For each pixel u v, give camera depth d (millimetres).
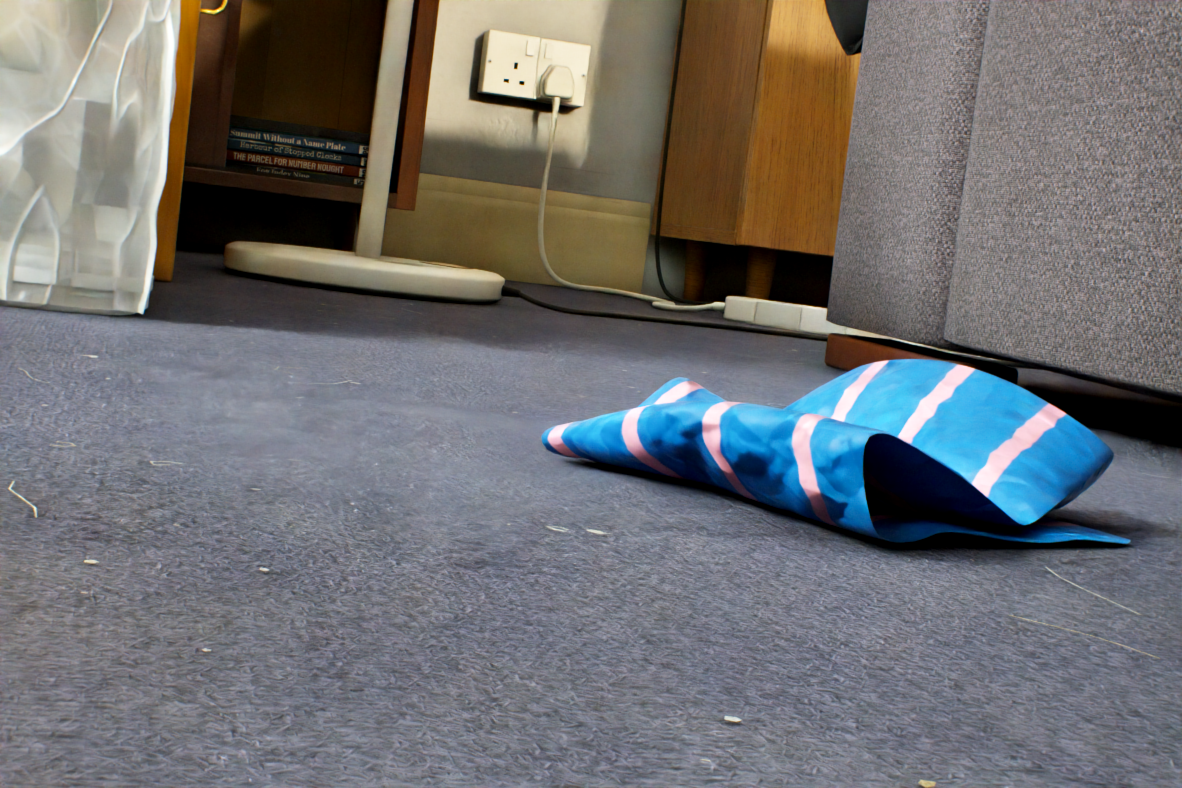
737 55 2167
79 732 265
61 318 954
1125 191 949
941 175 1191
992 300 1094
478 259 2395
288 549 419
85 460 508
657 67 2442
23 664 297
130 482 482
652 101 2446
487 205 2389
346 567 407
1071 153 1013
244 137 2060
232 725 278
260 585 377
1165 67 921
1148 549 604
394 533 456
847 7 1436
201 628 335
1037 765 314
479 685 320
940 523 554
